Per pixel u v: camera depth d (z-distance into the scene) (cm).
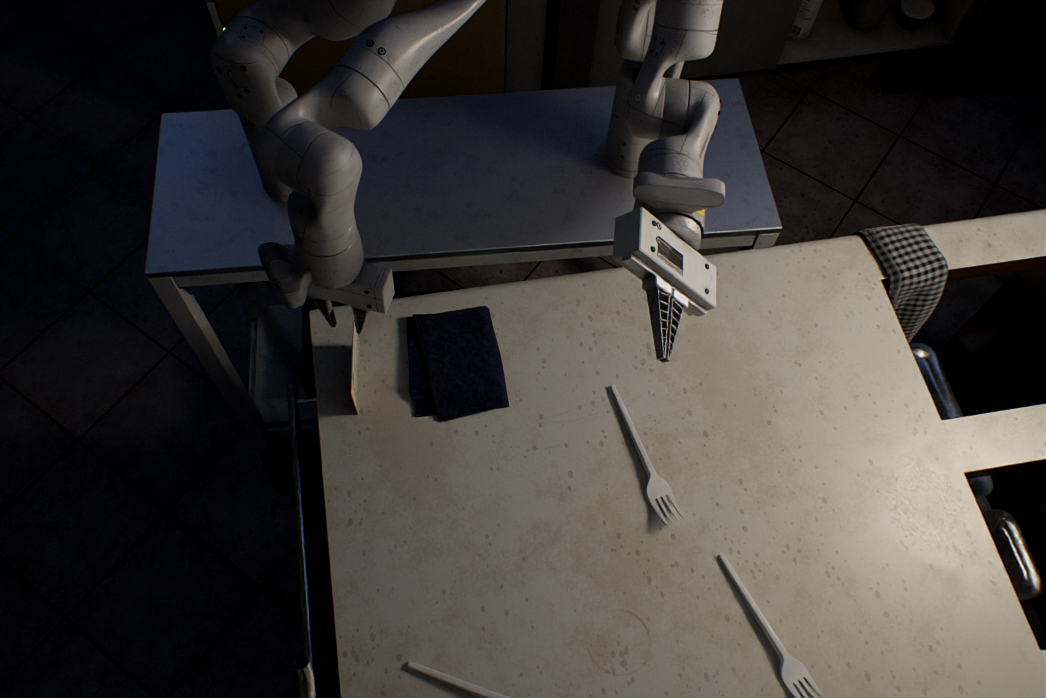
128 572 207.2
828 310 137.6
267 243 103.7
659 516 120.6
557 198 150.7
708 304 94.7
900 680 112.6
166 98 274.7
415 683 111.3
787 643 114.4
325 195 88.6
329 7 109.1
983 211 260.6
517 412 128.6
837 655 113.8
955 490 124.5
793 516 122.3
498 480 123.8
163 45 284.8
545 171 153.3
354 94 89.8
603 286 138.9
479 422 127.8
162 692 195.3
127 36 286.3
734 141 157.3
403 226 147.4
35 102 272.7
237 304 241.1
